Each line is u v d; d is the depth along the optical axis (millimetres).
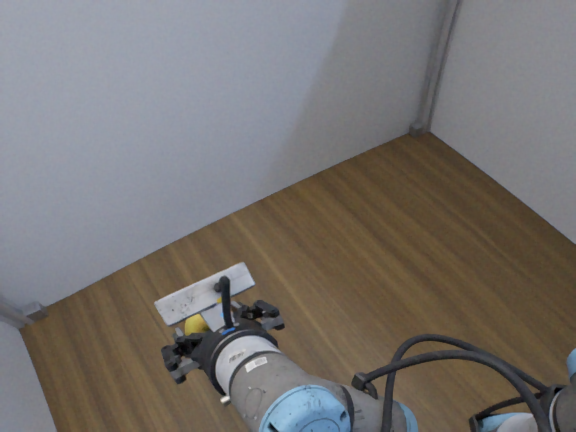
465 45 814
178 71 590
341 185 919
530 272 797
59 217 646
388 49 780
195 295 321
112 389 676
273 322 408
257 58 641
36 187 601
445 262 808
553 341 720
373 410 292
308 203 890
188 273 796
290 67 685
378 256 816
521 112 779
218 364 319
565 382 681
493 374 689
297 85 720
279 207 885
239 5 586
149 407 661
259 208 884
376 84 828
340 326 736
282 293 772
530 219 869
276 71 675
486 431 462
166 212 768
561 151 752
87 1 520
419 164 956
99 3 523
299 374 261
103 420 649
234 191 833
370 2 699
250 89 672
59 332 732
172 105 617
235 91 659
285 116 759
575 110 705
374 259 813
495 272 796
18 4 507
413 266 804
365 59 764
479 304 759
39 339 725
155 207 743
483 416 450
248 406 255
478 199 898
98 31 532
